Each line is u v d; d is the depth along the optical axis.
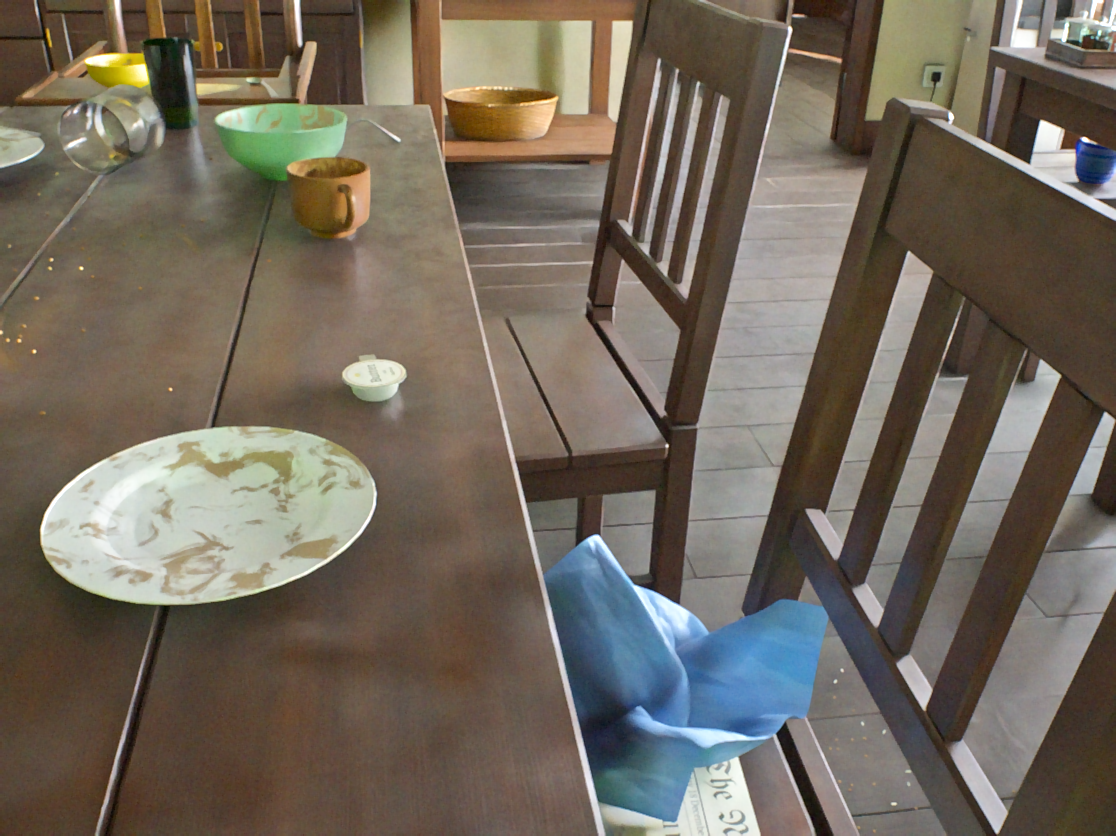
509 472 0.679
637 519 1.968
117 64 1.703
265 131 1.298
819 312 2.888
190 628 0.536
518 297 2.918
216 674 0.507
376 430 0.722
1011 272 0.616
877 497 0.765
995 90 2.588
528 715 0.489
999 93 2.593
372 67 3.966
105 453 0.685
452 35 3.957
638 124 1.509
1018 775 1.444
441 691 0.502
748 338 2.717
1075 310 0.557
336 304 0.915
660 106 1.400
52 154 1.312
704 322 1.242
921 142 0.731
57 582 0.566
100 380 0.775
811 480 0.879
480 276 3.051
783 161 4.295
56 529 0.576
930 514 0.693
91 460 0.676
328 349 0.834
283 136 1.176
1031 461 0.593
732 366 2.567
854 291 0.803
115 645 0.523
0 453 0.681
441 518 0.630
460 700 0.497
